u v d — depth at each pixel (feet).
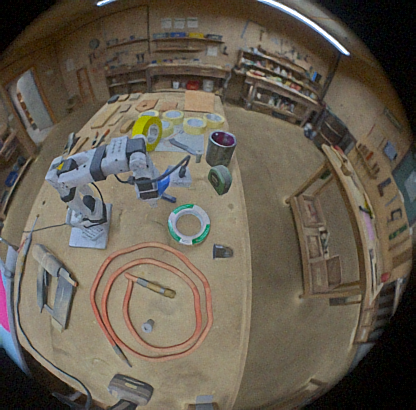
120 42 5.125
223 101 8.574
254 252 3.880
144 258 1.119
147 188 0.740
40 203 1.347
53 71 4.969
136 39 5.146
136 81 8.136
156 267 1.123
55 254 1.054
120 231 1.265
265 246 3.969
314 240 3.445
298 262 3.637
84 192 0.880
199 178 1.619
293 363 1.574
